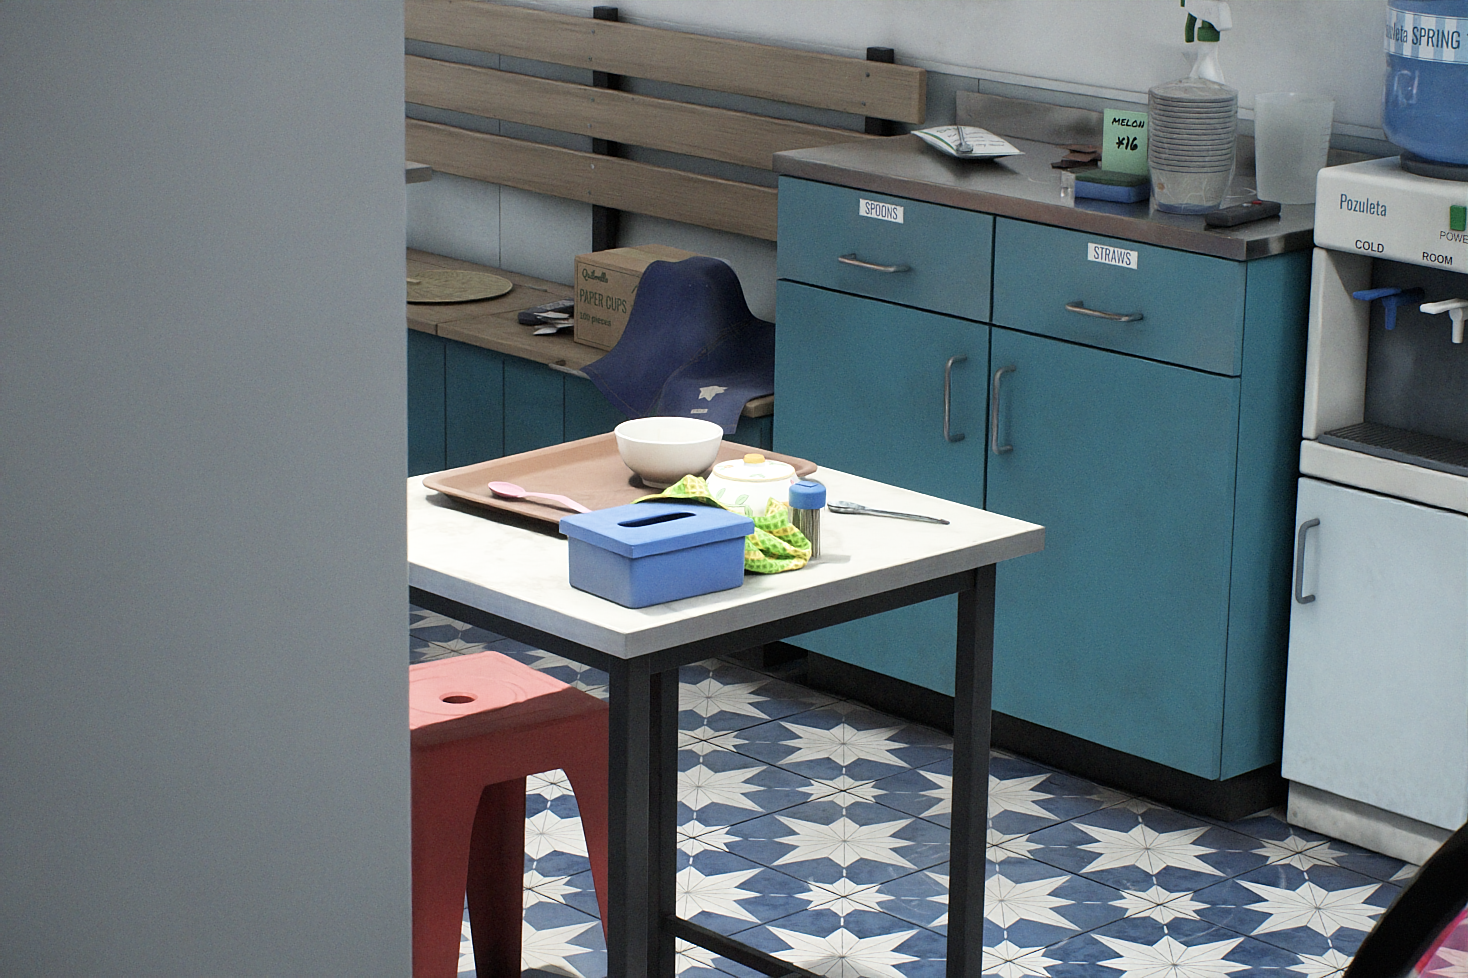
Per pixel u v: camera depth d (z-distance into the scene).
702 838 4.946
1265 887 4.793
